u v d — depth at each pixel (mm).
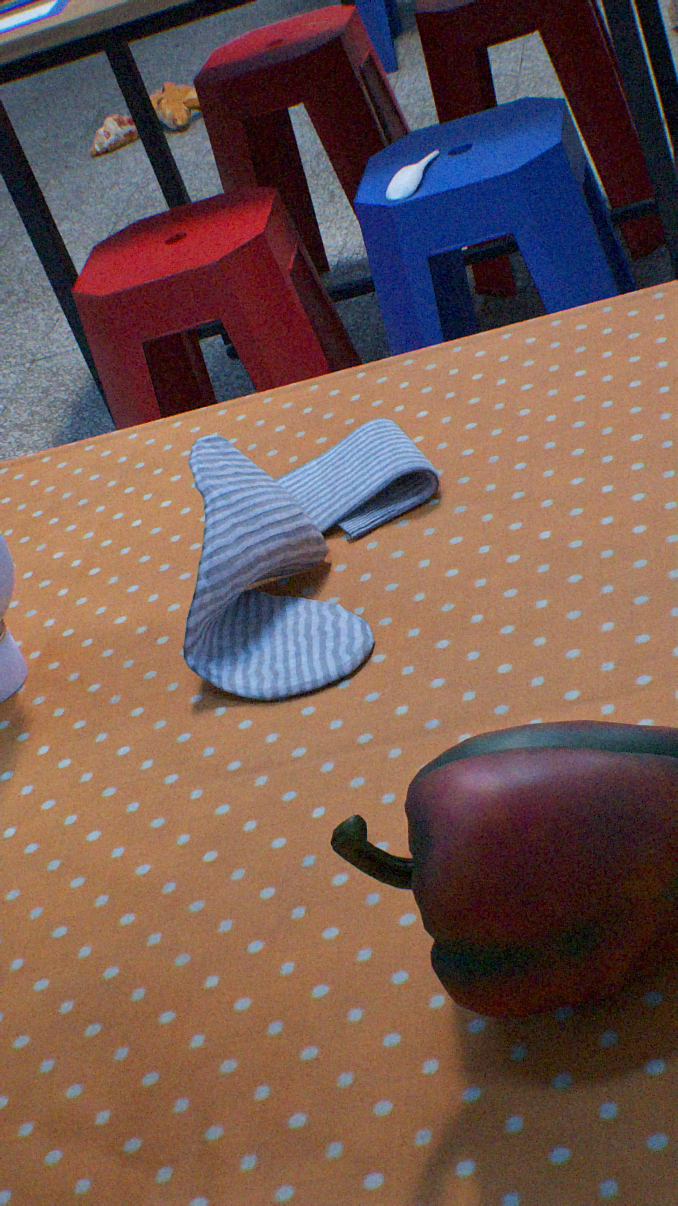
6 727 741
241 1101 519
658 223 3006
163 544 830
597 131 2912
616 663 633
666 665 622
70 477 929
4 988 599
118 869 633
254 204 2370
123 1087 540
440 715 643
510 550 721
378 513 776
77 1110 539
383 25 4371
